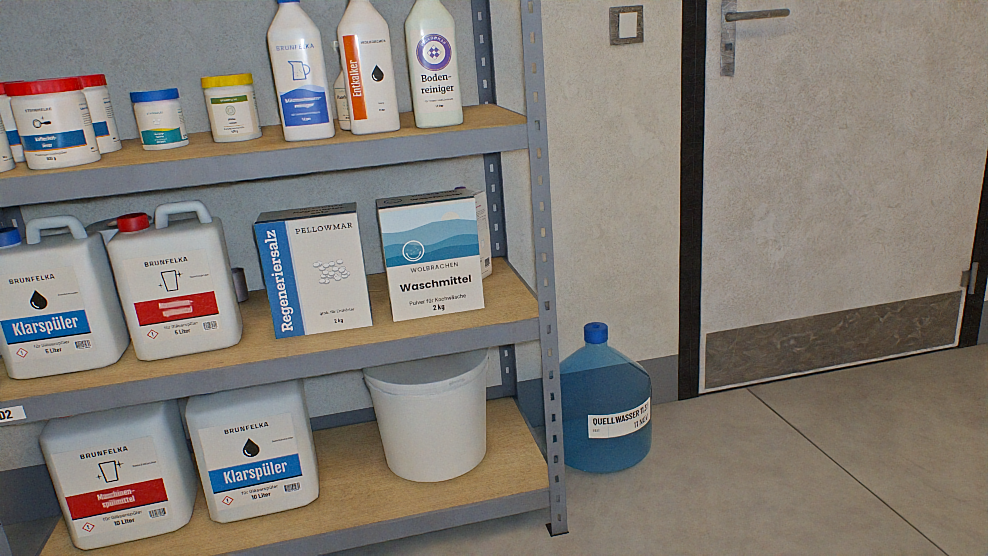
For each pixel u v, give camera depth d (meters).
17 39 1.457
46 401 1.248
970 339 2.266
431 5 1.266
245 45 1.553
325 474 1.658
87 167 1.172
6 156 1.202
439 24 1.272
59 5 1.455
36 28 1.458
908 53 1.912
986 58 1.970
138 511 1.458
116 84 1.521
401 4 1.597
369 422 1.868
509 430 1.780
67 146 1.184
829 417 1.947
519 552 1.537
